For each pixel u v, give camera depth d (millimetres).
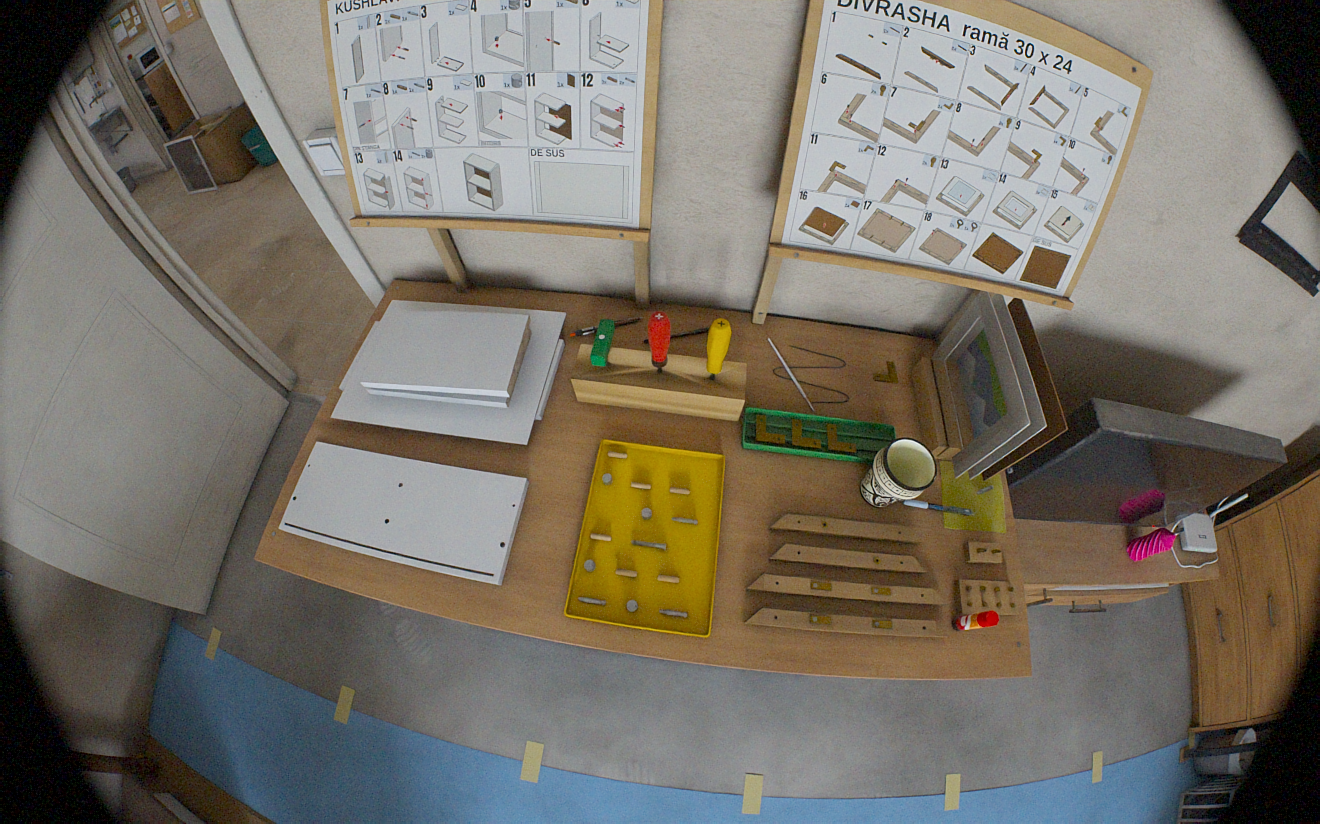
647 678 1205
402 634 1234
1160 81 341
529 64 450
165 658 1082
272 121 567
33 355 572
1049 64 365
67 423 700
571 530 647
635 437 724
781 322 852
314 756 1020
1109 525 970
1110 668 1148
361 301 1910
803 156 483
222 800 875
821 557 614
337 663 1172
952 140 443
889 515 663
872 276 747
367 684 1151
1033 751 1047
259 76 496
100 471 815
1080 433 616
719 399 690
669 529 647
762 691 1188
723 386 693
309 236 2169
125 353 889
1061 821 909
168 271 1024
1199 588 1148
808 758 1093
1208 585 1107
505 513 641
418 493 652
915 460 618
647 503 667
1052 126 406
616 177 524
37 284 555
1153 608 1235
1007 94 398
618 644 570
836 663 558
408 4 407
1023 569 925
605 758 1094
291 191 2422
